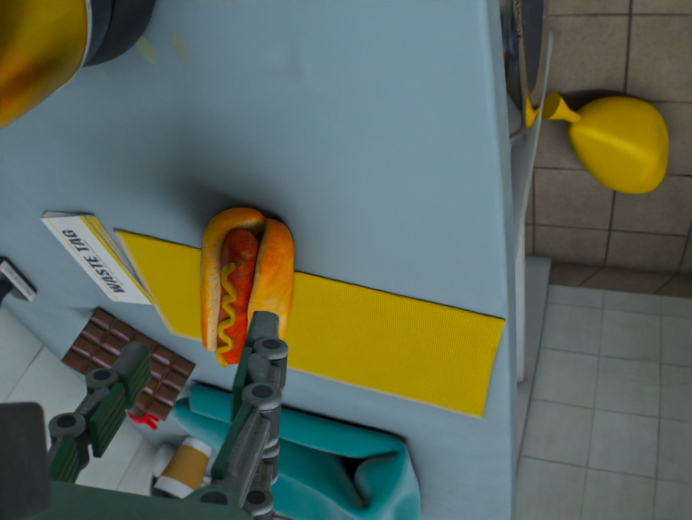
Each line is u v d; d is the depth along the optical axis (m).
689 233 1.316
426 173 0.281
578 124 1.047
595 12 1.010
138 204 0.394
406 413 0.505
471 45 0.220
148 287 0.479
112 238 0.446
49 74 0.215
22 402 0.107
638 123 1.022
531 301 1.474
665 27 0.977
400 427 0.534
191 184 0.355
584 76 1.120
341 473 0.547
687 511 1.033
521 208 0.752
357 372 0.466
